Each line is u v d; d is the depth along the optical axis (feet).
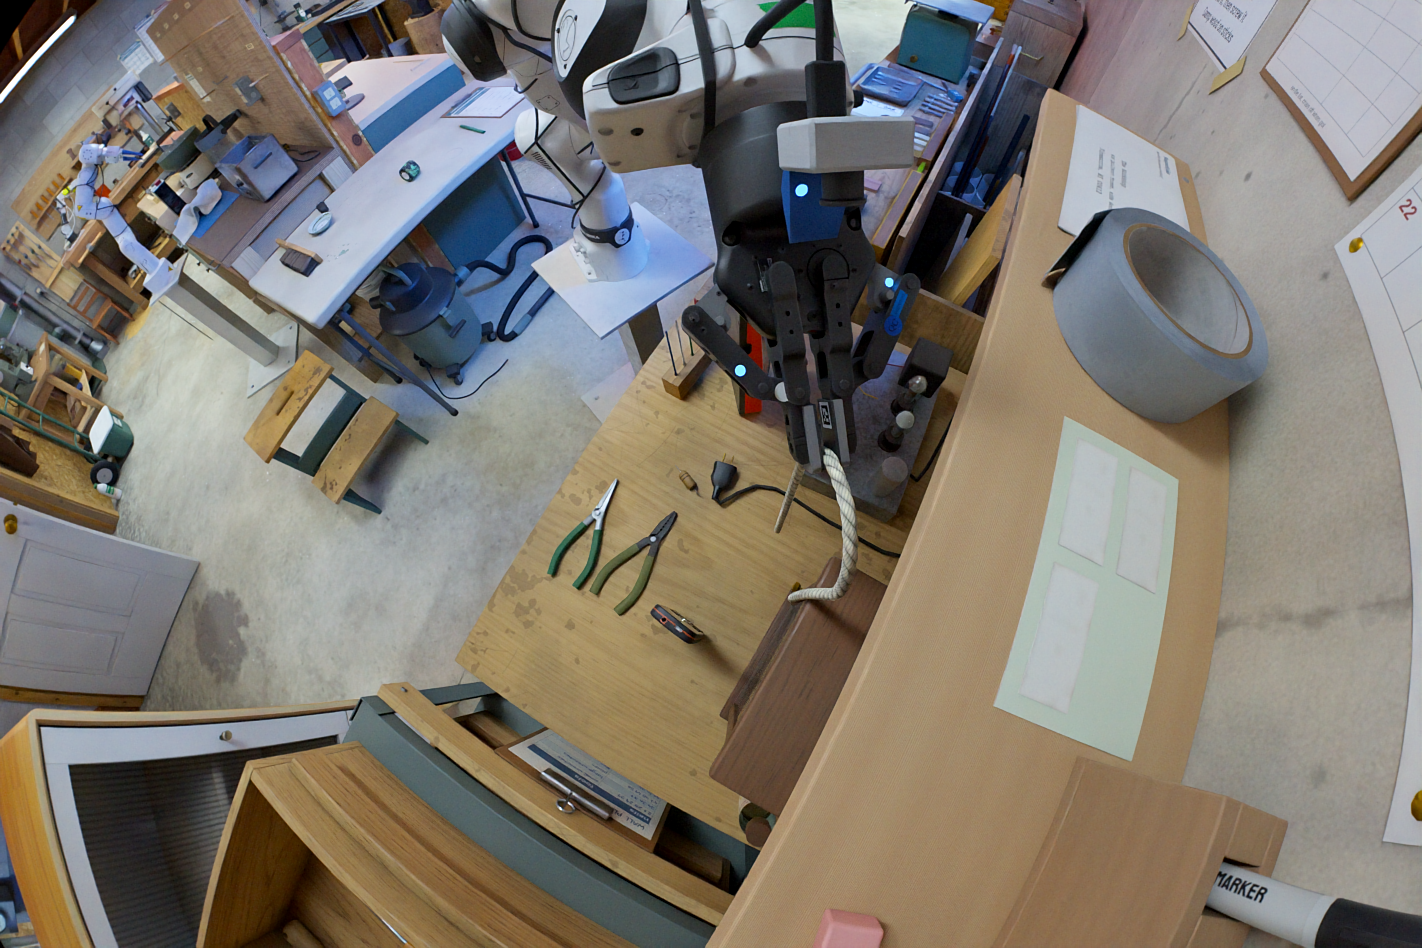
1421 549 0.208
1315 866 0.195
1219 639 0.478
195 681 4.114
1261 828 0.226
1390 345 0.279
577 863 1.243
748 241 0.626
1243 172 0.642
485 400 5.424
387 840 0.945
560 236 6.376
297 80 2.580
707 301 0.664
